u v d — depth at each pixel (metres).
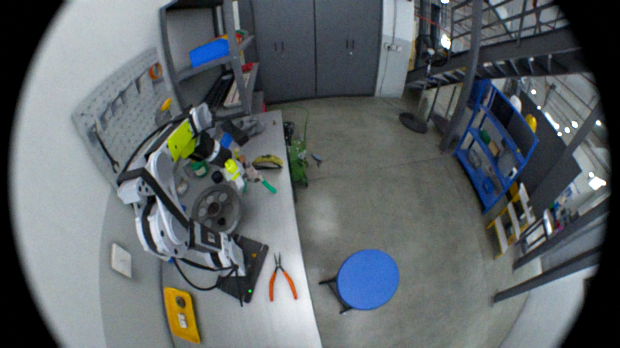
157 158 0.165
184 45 0.684
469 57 0.859
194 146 0.353
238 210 0.545
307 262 1.297
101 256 0.129
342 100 2.659
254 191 0.676
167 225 0.170
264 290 0.459
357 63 2.237
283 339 0.355
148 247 0.151
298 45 1.918
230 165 0.430
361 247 1.349
